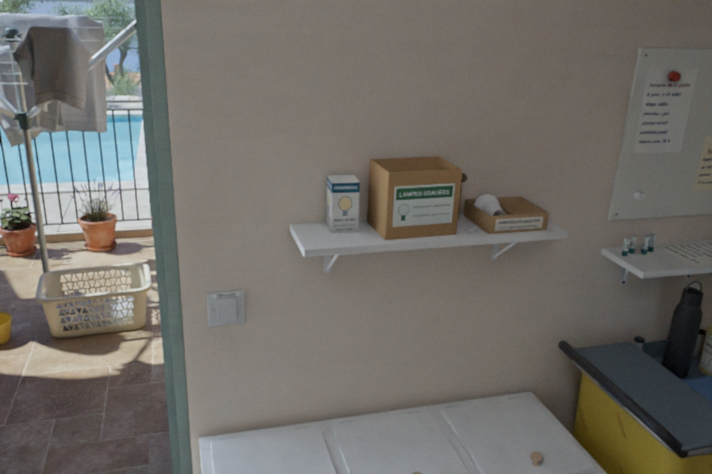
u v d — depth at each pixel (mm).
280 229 1487
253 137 1396
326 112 1420
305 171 1454
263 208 1458
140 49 1553
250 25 1315
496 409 1737
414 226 1415
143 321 3748
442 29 1425
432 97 1474
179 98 1327
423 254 1612
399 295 1635
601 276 1790
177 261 1630
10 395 3097
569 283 1768
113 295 3566
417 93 1461
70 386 3184
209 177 1401
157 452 2752
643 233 1777
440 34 1428
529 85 1529
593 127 1616
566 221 1694
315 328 1603
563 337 1830
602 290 1808
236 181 1420
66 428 2880
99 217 4812
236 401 1615
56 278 3816
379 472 1491
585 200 1687
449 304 1685
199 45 1302
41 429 2868
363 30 1380
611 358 1740
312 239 1396
